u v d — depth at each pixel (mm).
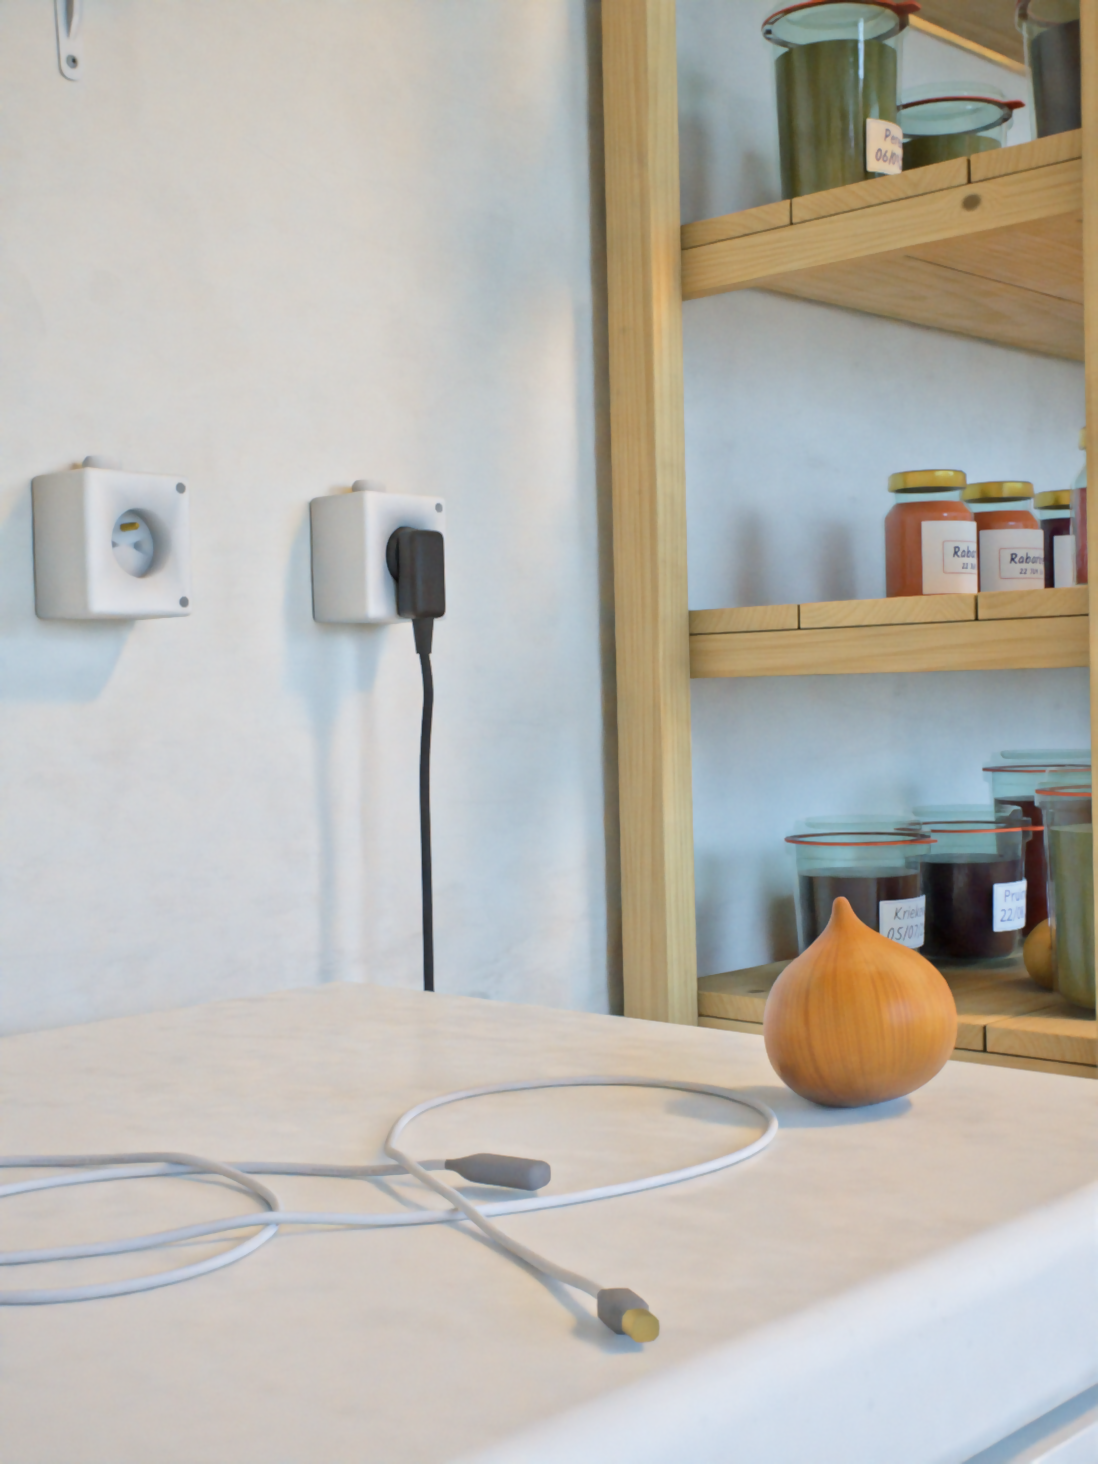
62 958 1077
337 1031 921
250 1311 503
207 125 1153
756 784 1553
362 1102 758
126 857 1109
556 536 1378
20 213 1059
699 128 1500
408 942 1271
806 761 1604
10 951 1053
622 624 1388
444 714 1296
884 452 1691
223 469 1160
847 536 1649
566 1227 574
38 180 1068
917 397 1730
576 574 1394
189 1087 796
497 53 1335
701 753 1500
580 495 1397
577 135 1396
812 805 1610
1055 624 1189
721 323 1520
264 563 1183
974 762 1802
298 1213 573
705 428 1505
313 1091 781
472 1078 800
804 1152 660
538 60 1365
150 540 1077
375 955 1249
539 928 1364
